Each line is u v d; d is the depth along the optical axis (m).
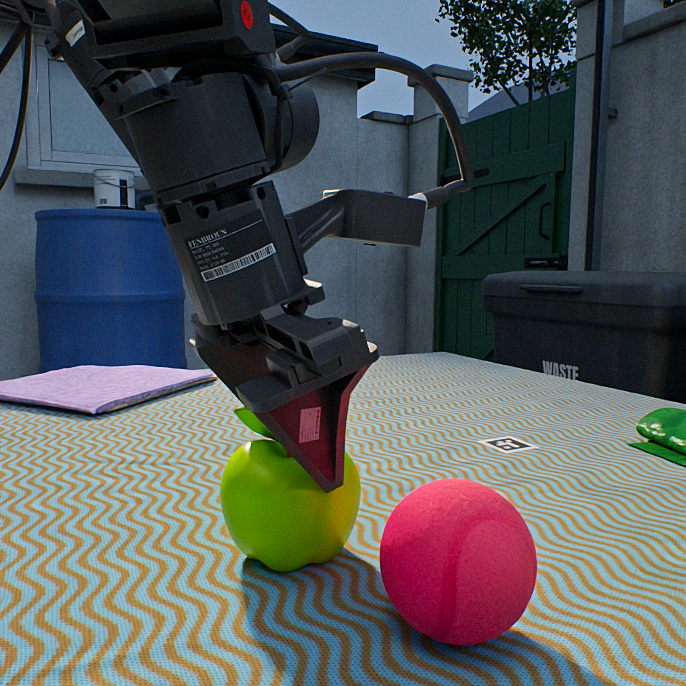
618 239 2.135
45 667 0.232
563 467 0.474
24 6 0.420
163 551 0.330
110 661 0.236
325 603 0.280
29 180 2.418
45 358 2.185
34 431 0.569
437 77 3.039
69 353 2.118
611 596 0.286
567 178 2.343
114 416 0.629
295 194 3.038
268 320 0.264
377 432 0.575
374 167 3.236
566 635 0.255
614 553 0.329
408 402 0.704
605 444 0.537
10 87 2.396
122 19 0.237
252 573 0.307
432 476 0.453
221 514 0.381
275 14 0.439
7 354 2.507
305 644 0.249
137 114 0.242
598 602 0.280
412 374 0.891
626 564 0.317
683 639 0.251
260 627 0.260
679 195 1.917
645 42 1.990
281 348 0.261
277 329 0.272
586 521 0.372
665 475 0.455
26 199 2.472
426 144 3.169
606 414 0.649
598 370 1.332
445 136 3.051
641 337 1.221
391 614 0.271
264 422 0.244
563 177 2.390
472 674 0.230
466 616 0.222
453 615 0.224
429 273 3.210
